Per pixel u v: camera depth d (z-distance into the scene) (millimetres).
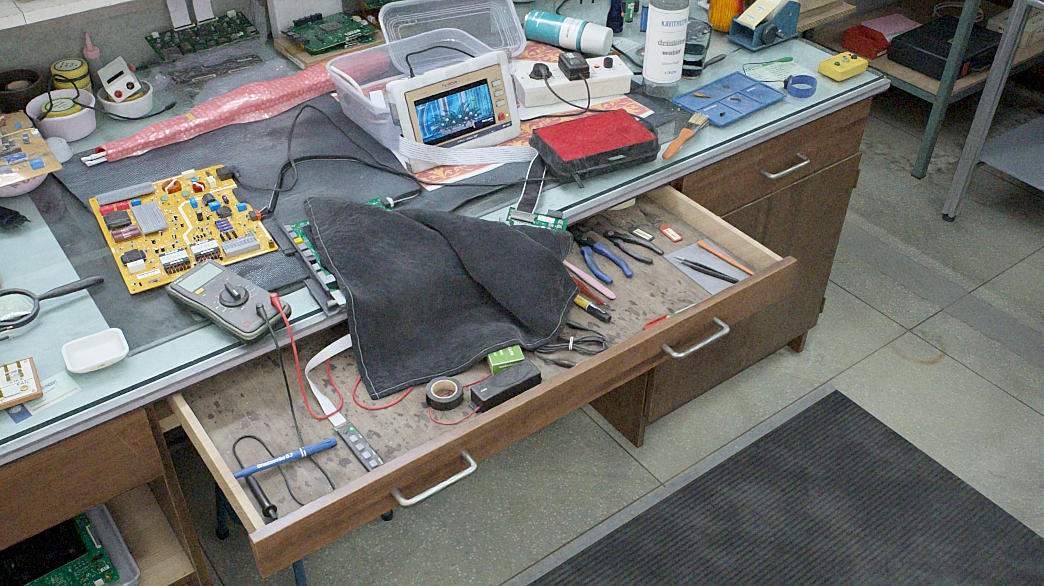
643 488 2188
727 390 2437
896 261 2871
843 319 2660
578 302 1564
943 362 2528
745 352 2315
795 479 2212
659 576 2004
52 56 1929
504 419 1326
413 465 1256
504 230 1511
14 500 1272
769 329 2329
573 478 2208
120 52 2006
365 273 1464
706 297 1593
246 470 1270
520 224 1546
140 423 1331
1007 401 2419
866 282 2790
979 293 2757
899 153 3363
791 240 2166
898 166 3295
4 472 1240
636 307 1570
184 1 2003
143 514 1672
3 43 1862
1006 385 2464
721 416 2367
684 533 2090
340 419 1364
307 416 1372
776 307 2291
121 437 1324
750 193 1966
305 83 1917
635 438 2271
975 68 3159
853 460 2258
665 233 1729
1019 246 2938
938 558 2048
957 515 2136
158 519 1664
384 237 1511
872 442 2303
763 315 2272
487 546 2060
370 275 1461
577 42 2081
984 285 2786
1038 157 2902
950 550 2064
